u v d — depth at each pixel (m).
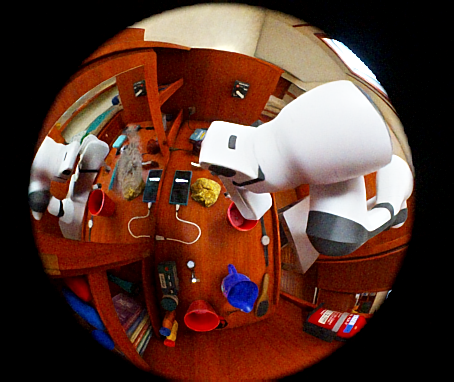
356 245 0.051
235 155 0.115
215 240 0.384
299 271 0.509
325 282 0.886
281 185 0.106
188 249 0.352
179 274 0.310
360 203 0.057
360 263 0.441
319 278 1.038
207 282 0.318
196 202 0.421
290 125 0.062
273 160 0.091
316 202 0.109
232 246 0.387
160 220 0.367
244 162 0.115
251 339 0.152
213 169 0.126
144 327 0.109
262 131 0.096
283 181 0.100
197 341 0.146
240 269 0.358
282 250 1.217
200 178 0.437
